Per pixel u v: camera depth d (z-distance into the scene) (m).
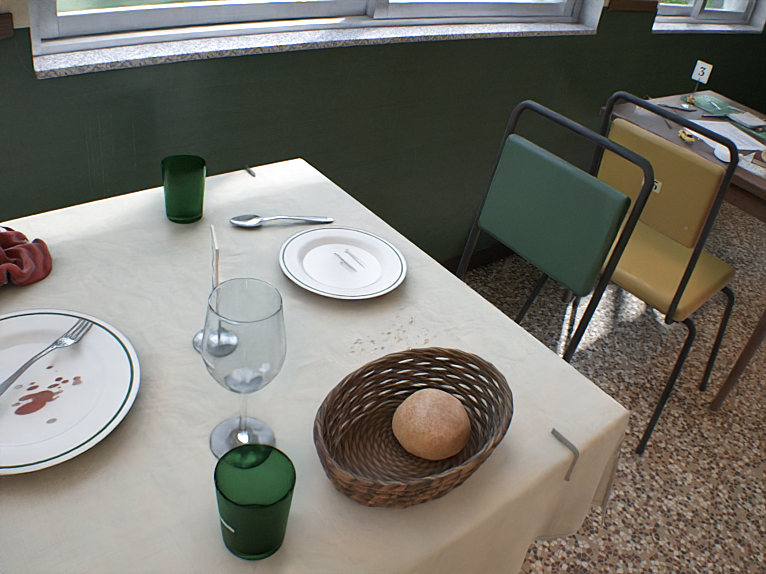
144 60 1.246
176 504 0.637
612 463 0.905
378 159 1.832
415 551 0.633
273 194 1.190
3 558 0.552
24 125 1.165
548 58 2.070
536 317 2.270
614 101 1.495
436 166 2.009
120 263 0.953
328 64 1.545
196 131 1.419
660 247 1.849
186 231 1.050
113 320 0.848
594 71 2.280
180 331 0.852
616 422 0.828
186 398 0.757
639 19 2.287
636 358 2.154
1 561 0.549
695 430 1.897
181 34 1.357
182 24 1.391
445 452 0.715
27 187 1.234
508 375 0.873
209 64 1.349
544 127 2.268
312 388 0.803
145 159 1.375
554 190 1.253
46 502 0.610
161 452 0.687
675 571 1.474
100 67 1.196
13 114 1.140
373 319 0.932
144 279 0.931
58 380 0.734
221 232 1.062
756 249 2.988
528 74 2.050
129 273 0.937
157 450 0.688
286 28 1.514
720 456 1.817
